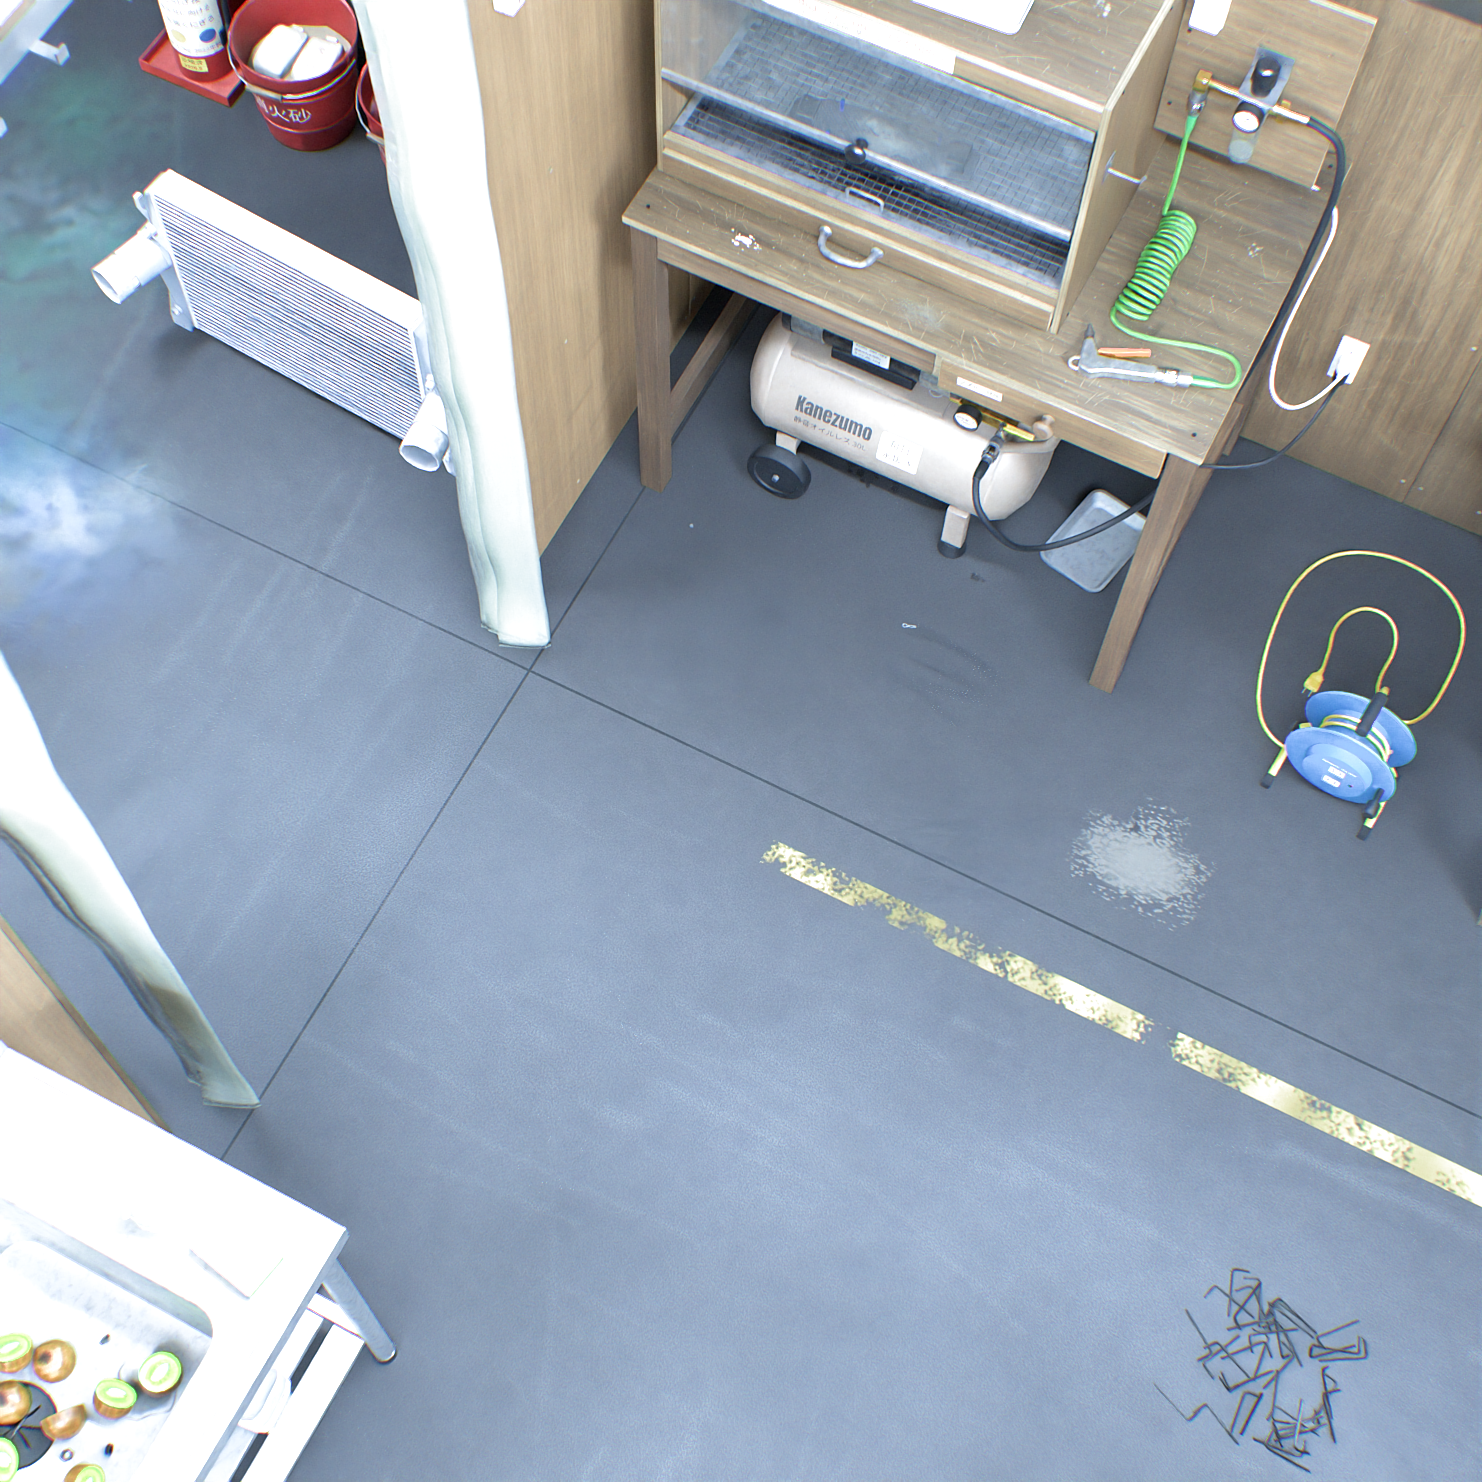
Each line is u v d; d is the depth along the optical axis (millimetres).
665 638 4065
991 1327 3529
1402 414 3987
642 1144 3654
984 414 3785
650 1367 3499
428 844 3885
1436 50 3283
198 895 3840
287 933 3811
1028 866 3874
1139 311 3364
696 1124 3670
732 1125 3669
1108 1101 3691
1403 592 4117
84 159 4540
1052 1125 3673
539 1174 3632
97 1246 2759
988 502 3916
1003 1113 3681
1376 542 4164
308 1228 2771
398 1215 3601
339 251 4443
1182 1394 3486
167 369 4316
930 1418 3468
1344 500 4203
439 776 3942
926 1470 3434
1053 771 3953
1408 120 3419
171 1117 3669
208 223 3930
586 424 4044
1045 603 4102
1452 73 3304
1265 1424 3467
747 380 4314
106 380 4304
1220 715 4004
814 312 3485
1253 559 4146
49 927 3813
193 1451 2650
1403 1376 3500
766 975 3783
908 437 3905
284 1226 2772
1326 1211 3613
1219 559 4145
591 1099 3687
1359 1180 3636
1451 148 3424
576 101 3329
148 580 4112
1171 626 4083
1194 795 3935
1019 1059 3722
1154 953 3805
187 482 4205
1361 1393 3488
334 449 4239
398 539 4153
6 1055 2861
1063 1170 3640
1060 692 4022
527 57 3095
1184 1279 3564
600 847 3884
